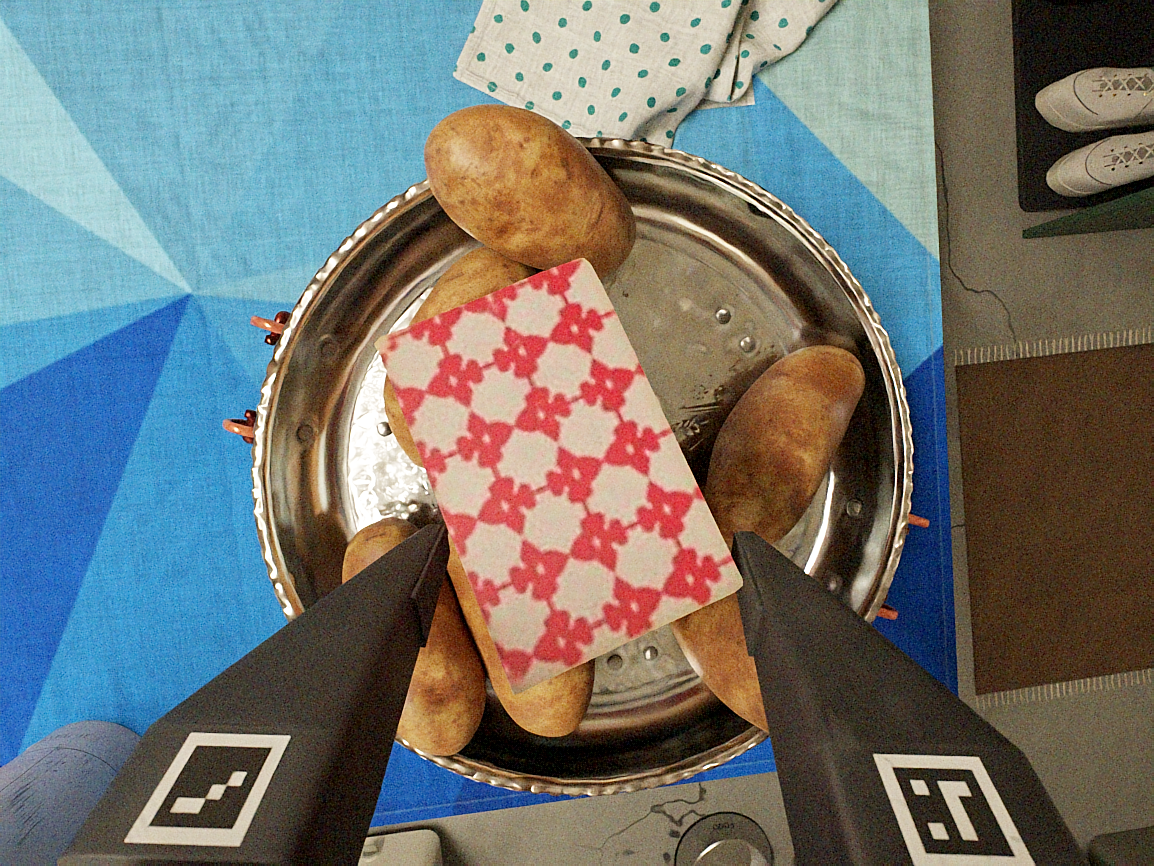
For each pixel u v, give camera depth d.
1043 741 1.369
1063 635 1.348
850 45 0.423
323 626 0.136
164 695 0.423
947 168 1.253
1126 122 1.231
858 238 0.434
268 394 0.265
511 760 0.298
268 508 0.271
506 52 0.406
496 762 0.294
